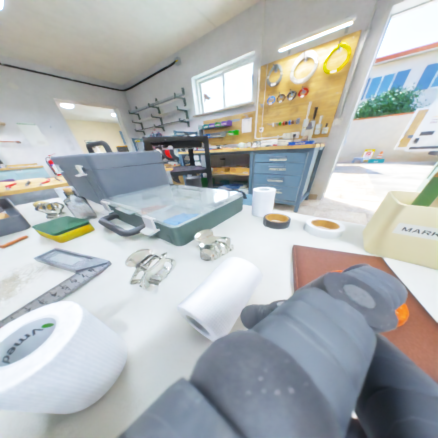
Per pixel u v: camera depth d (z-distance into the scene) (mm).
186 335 127
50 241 284
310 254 199
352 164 5402
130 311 149
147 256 176
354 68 1381
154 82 2670
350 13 1263
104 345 94
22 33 1730
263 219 298
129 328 134
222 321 108
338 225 252
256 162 1799
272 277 178
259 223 307
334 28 1253
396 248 186
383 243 191
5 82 2145
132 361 113
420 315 124
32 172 2254
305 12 1388
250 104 1988
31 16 1532
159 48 2105
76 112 4843
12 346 77
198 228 257
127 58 2283
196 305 113
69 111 4699
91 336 86
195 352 116
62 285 177
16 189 545
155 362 111
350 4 1242
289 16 1451
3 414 92
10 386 59
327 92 1555
